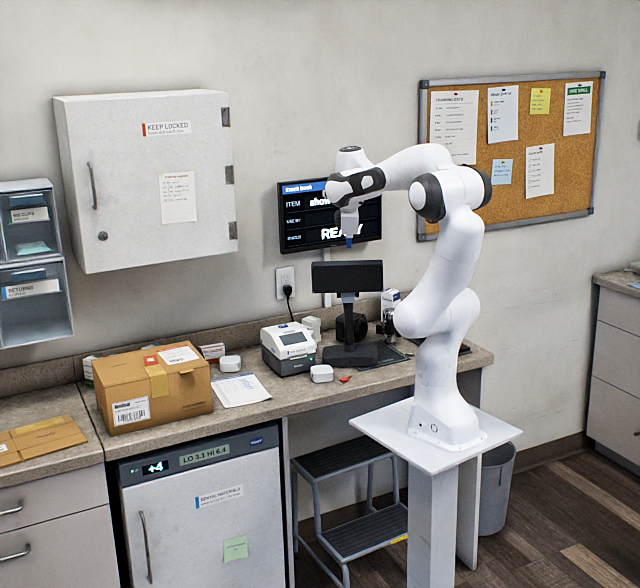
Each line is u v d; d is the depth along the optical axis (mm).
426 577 2142
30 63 2118
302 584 2798
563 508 3207
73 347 2396
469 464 2746
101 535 2082
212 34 2323
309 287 2726
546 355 3372
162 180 2126
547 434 3519
